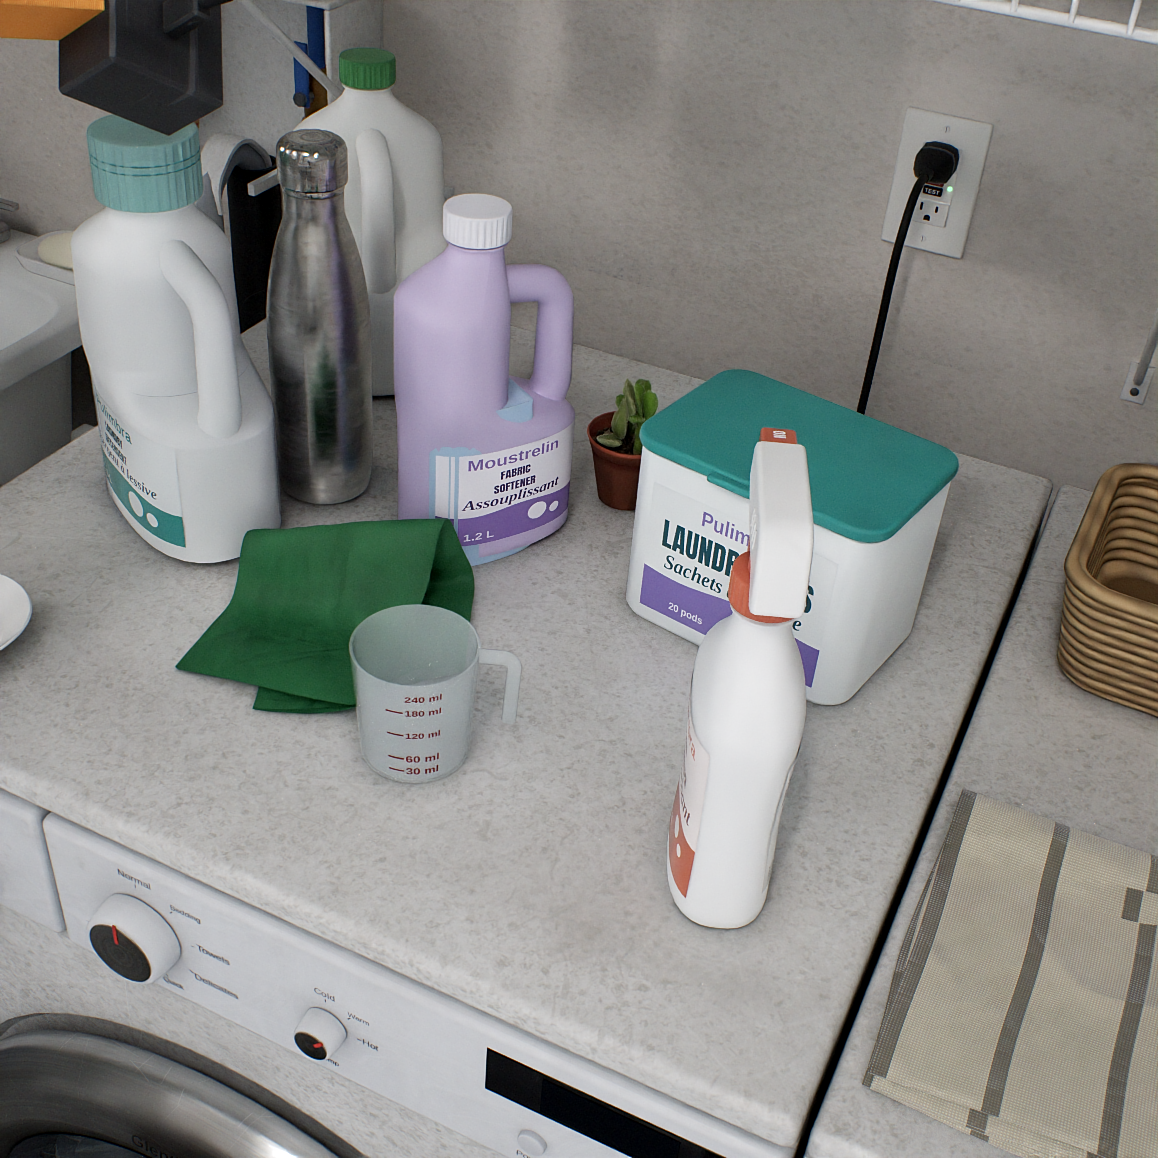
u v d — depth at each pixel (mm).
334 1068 794
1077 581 867
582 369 1218
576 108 1286
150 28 466
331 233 914
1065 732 880
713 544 871
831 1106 656
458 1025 715
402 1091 775
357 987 738
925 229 1197
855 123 1182
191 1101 855
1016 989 710
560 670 895
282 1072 837
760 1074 667
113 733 821
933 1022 688
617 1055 676
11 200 1664
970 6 628
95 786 787
